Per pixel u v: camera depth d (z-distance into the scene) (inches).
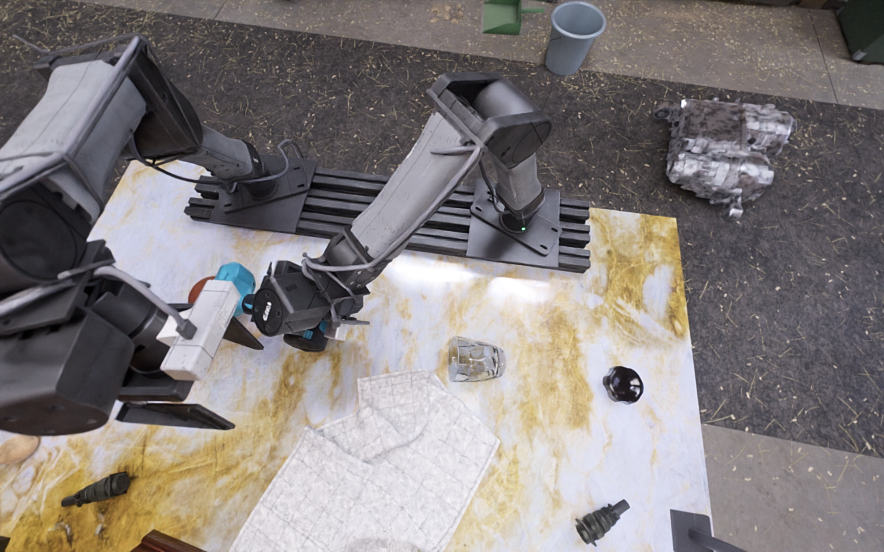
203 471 25.24
